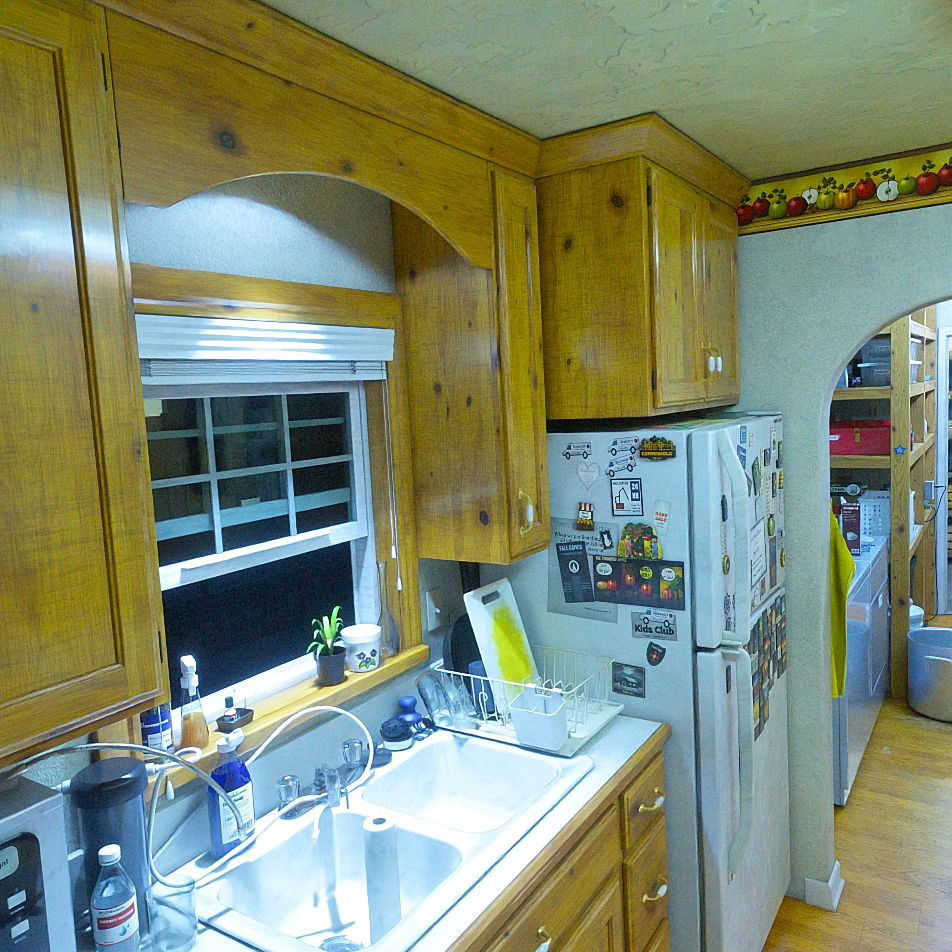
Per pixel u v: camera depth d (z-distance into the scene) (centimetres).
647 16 141.0
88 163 108.6
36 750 105.8
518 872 150.7
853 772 344.3
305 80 143.4
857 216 247.0
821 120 204.0
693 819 214.0
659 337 205.0
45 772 138.2
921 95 190.1
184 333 155.2
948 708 412.3
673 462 205.8
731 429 215.0
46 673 105.5
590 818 171.9
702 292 232.4
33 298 103.5
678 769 214.8
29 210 103.1
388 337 206.5
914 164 237.4
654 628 213.9
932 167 235.1
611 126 195.4
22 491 102.6
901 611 441.1
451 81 165.0
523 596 235.6
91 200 109.0
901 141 227.0
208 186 127.2
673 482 206.4
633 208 200.2
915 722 416.5
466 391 206.0
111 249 111.5
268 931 136.1
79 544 109.0
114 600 112.8
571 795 177.9
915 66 171.8
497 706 212.4
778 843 264.4
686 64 163.1
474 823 200.8
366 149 158.2
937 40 159.0
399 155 166.8
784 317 261.7
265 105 136.8
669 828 218.2
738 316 263.8
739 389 265.9
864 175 244.7
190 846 160.6
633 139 195.8
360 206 203.0
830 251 252.2
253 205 174.3
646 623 214.9
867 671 377.2
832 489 477.8
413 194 170.9
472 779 206.1
